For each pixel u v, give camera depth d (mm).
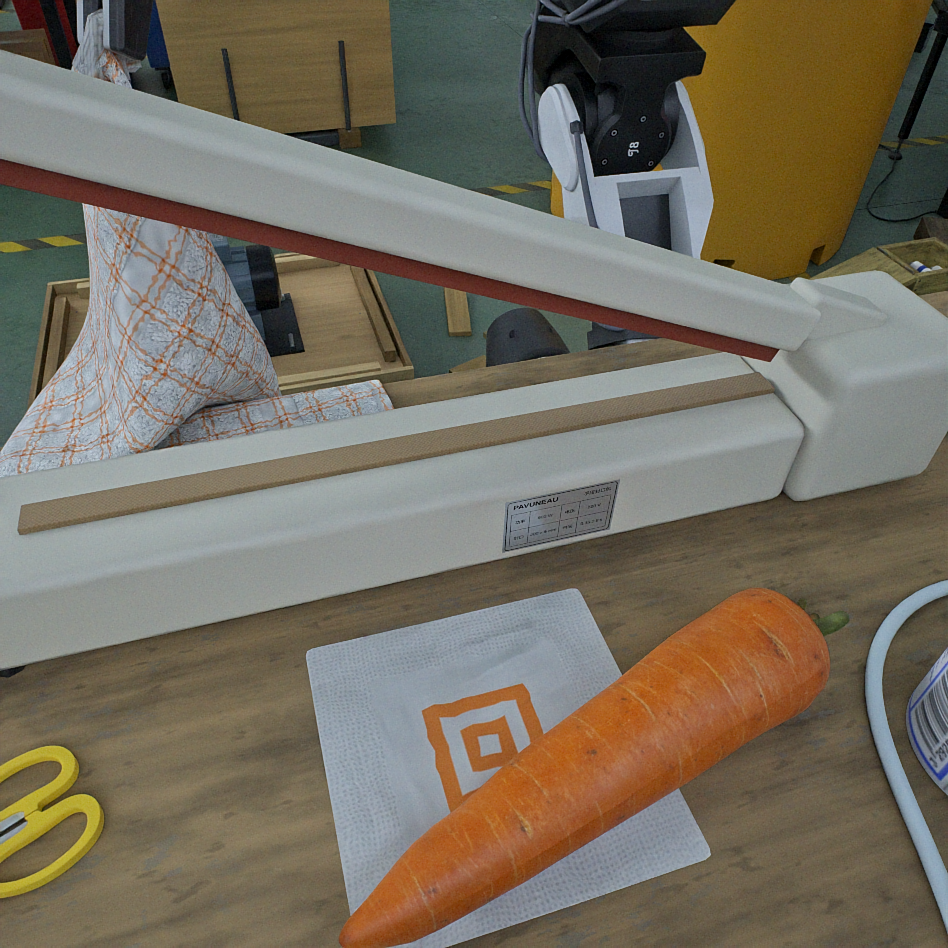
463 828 301
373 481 402
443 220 318
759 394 458
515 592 435
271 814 344
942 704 347
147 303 416
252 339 494
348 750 366
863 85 1968
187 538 372
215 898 320
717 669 335
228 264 1732
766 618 352
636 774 313
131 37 353
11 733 370
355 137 2953
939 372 426
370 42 2807
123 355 439
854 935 313
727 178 2080
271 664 399
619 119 917
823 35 1843
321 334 1877
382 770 359
